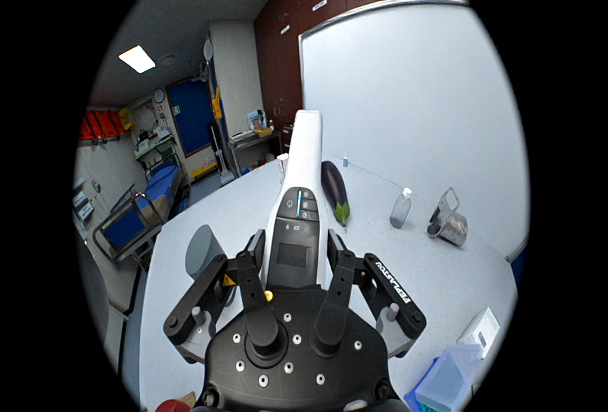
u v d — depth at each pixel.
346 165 0.803
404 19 0.265
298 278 0.105
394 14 0.282
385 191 0.600
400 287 0.058
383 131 0.590
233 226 0.516
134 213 0.707
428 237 0.370
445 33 0.175
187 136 2.341
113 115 0.731
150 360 0.131
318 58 0.694
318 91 0.819
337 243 0.107
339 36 0.524
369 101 0.584
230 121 1.522
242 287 0.057
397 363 0.165
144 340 0.158
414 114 0.428
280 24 0.864
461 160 0.310
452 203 0.389
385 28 0.344
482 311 0.115
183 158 2.429
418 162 0.490
